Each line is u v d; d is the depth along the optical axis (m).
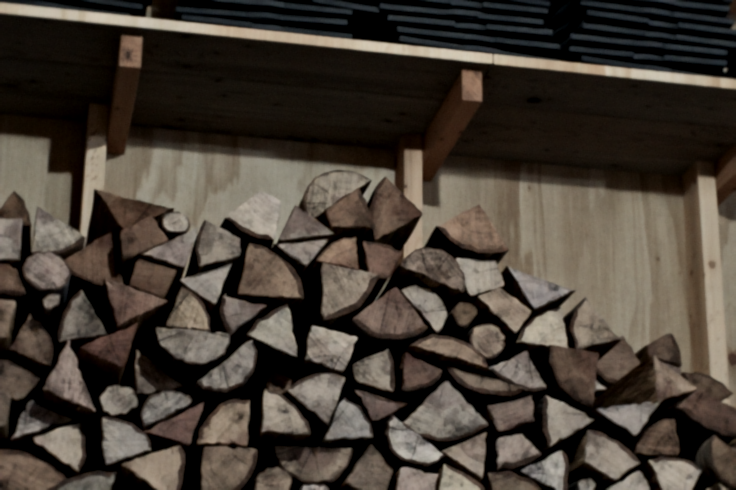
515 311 2.567
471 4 3.214
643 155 3.543
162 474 2.365
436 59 3.136
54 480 2.392
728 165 3.505
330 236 2.543
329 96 3.288
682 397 2.633
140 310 2.441
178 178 3.409
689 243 3.576
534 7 3.225
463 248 2.589
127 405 2.413
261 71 3.189
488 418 2.539
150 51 3.115
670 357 2.996
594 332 2.591
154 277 2.474
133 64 3.035
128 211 2.520
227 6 3.115
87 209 3.255
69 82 3.239
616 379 2.986
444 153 3.383
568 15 3.342
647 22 3.268
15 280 2.423
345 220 2.555
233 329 2.486
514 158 3.563
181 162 3.422
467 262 2.600
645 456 2.565
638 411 2.545
